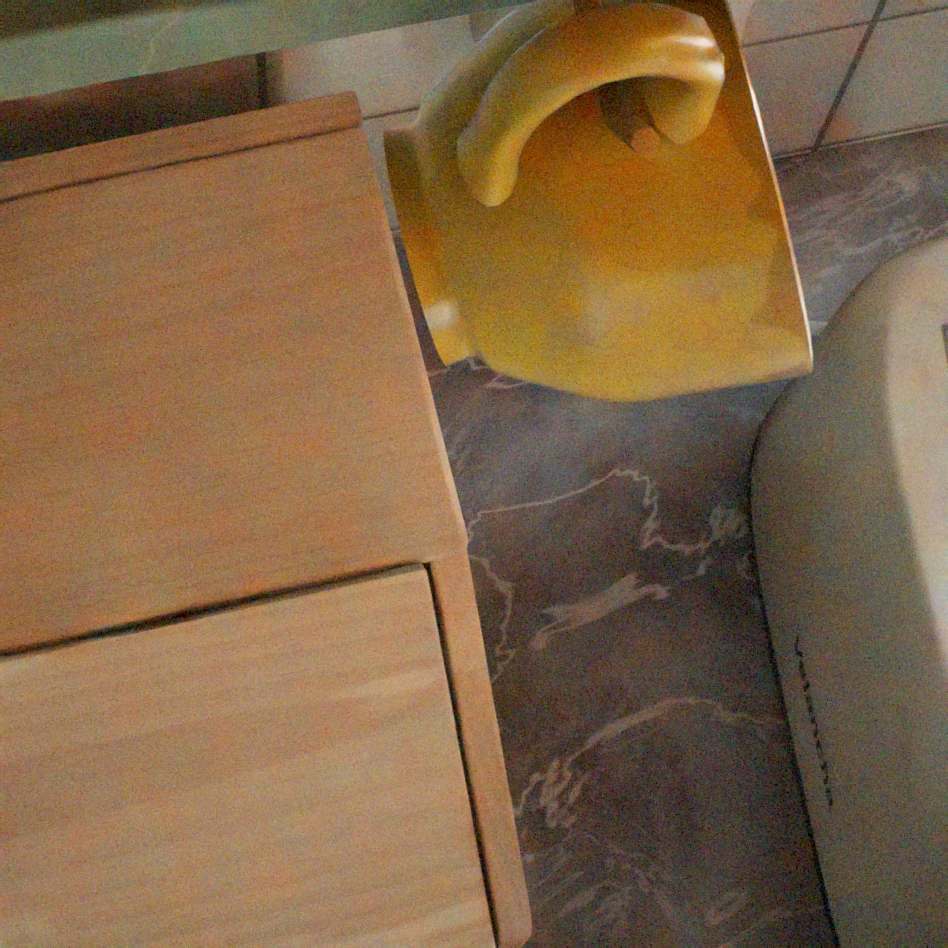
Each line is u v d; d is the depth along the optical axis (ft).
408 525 2.368
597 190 1.164
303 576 2.353
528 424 3.055
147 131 2.689
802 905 2.878
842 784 2.675
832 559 2.588
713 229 1.160
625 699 2.950
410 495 2.377
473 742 2.463
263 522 2.367
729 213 1.156
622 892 2.880
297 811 2.415
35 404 2.401
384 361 2.419
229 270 2.446
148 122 2.668
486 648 2.967
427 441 2.394
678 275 1.170
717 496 3.030
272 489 2.377
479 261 1.202
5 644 2.329
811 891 2.883
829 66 2.921
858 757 2.592
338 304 2.437
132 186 2.473
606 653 2.967
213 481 2.379
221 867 2.422
